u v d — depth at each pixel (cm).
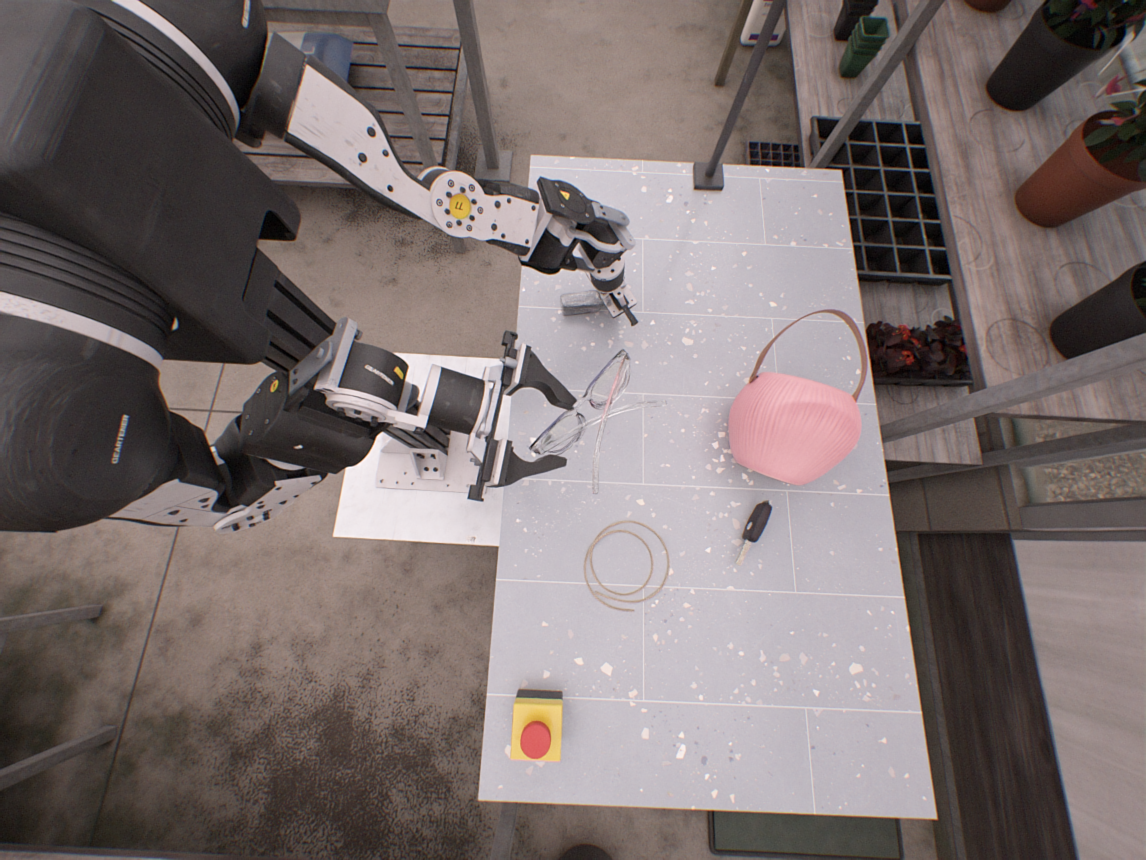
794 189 82.8
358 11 83.8
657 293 76.5
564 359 73.0
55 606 126.6
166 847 112.3
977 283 67.3
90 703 120.4
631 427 70.1
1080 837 86.4
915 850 114.8
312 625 126.4
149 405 24.0
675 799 57.1
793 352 74.0
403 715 120.9
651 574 63.9
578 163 83.6
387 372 33.5
